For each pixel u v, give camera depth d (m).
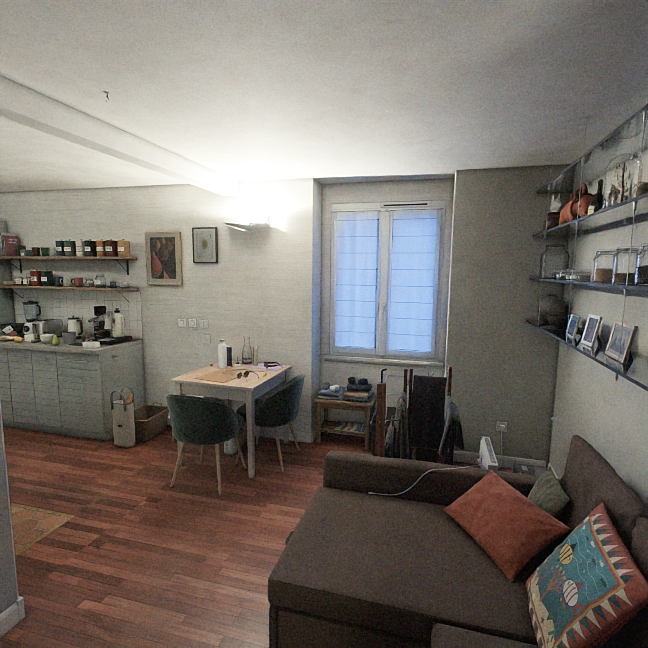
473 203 3.320
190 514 2.791
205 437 2.964
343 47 1.507
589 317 2.227
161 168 2.825
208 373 3.557
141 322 4.299
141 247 4.194
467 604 1.526
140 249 4.200
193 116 2.208
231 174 3.559
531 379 3.370
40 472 3.342
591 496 1.626
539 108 2.054
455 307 3.457
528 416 3.412
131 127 2.394
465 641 1.375
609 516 1.465
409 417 2.956
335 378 4.134
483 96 1.918
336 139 2.571
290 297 3.835
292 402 3.378
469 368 3.489
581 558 1.336
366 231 3.812
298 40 1.464
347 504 2.155
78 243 4.195
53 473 3.328
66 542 2.499
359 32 1.411
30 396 4.064
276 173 3.503
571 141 2.570
